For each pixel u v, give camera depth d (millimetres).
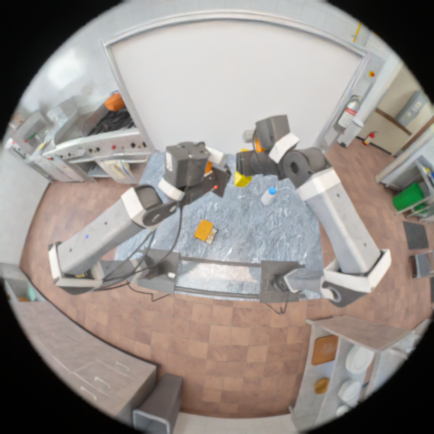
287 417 500
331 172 188
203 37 287
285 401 671
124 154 1022
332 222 176
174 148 199
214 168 307
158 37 267
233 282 567
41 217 1501
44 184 1666
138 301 1160
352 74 291
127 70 368
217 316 1137
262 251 622
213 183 309
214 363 932
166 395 548
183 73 423
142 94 495
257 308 1167
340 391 365
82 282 177
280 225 674
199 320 1118
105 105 953
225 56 358
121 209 200
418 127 1236
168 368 879
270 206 716
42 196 1645
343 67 283
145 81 436
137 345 957
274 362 919
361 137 2334
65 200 1645
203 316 1135
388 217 1550
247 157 353
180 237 646
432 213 1138
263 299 514
